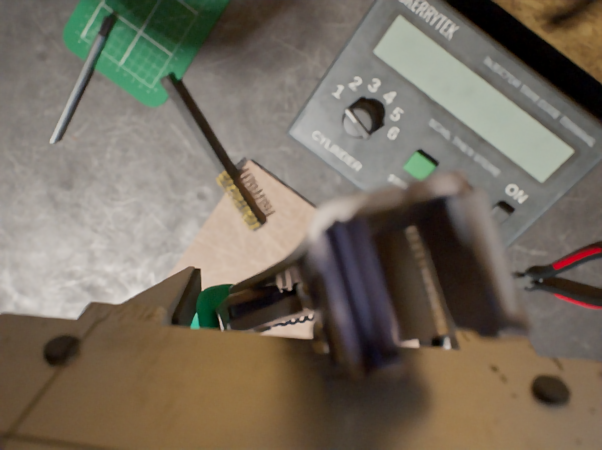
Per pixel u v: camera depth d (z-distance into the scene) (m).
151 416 0.076
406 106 0.439
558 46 0.427
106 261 0.555
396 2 0.410
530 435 0.077
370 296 0.056
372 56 0.431
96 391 0.079
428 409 0.080
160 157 0.532
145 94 0.520
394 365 0.056
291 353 0.090
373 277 0.057
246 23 0.503
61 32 0.521
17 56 0.528
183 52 0.510
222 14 0.504
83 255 0.557
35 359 0.085
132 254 0.551
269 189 0.524
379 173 0.468
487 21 0.475
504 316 0.057
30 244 0.560
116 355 0.087
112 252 0.553
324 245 0.061
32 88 0.532
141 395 0.079
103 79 0.524
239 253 0.537
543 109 0.412
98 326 0.094
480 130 0.430
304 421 0.076
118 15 0.510
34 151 0.543
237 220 0.532
